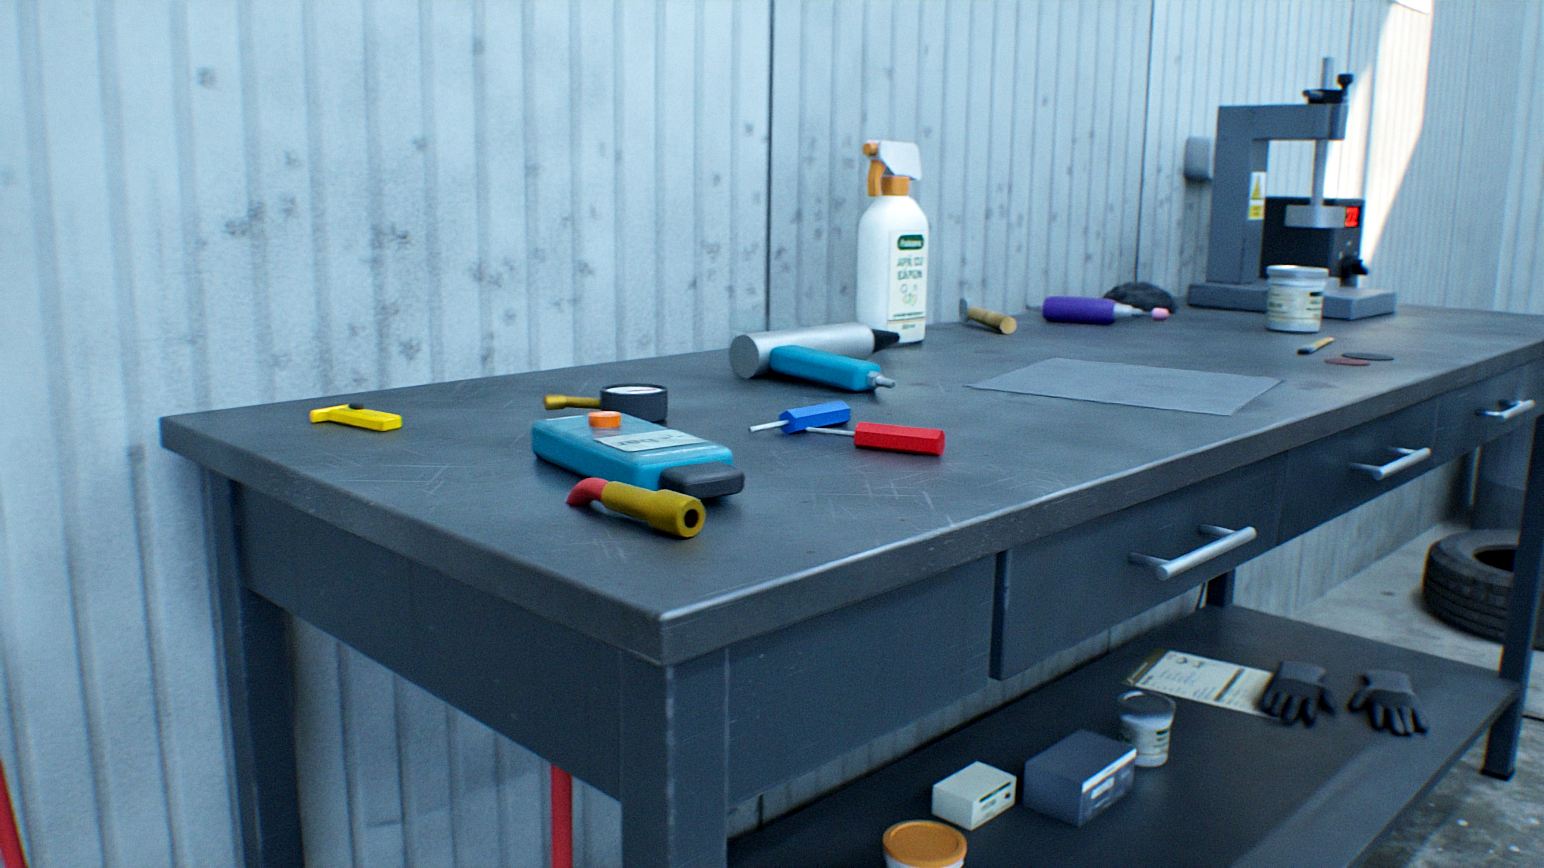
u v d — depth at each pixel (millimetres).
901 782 1872
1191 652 2404
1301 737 2030
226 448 990
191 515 1153
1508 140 4046
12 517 1041
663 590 652
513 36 1320
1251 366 1494
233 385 1163
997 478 908
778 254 1658
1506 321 2083
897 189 1589
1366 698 2156
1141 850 1680
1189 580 1115
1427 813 2174
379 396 1210
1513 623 2249
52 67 1010
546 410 1148
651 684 678
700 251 1558
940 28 1828
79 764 1110
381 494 839
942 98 1856
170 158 1090
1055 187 2110
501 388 1264
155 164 1082
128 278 1080
